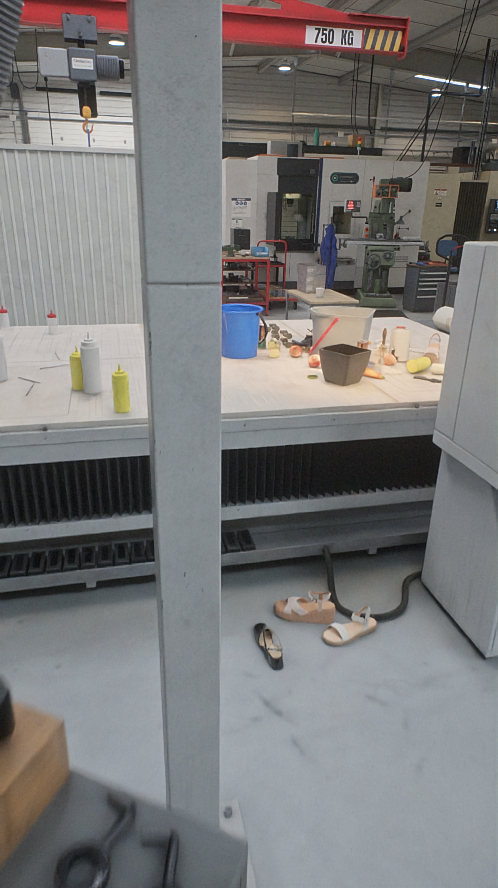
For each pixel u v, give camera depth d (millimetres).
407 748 1885
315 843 1603
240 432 2467
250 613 2480
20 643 2289
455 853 1588
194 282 907
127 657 2230
